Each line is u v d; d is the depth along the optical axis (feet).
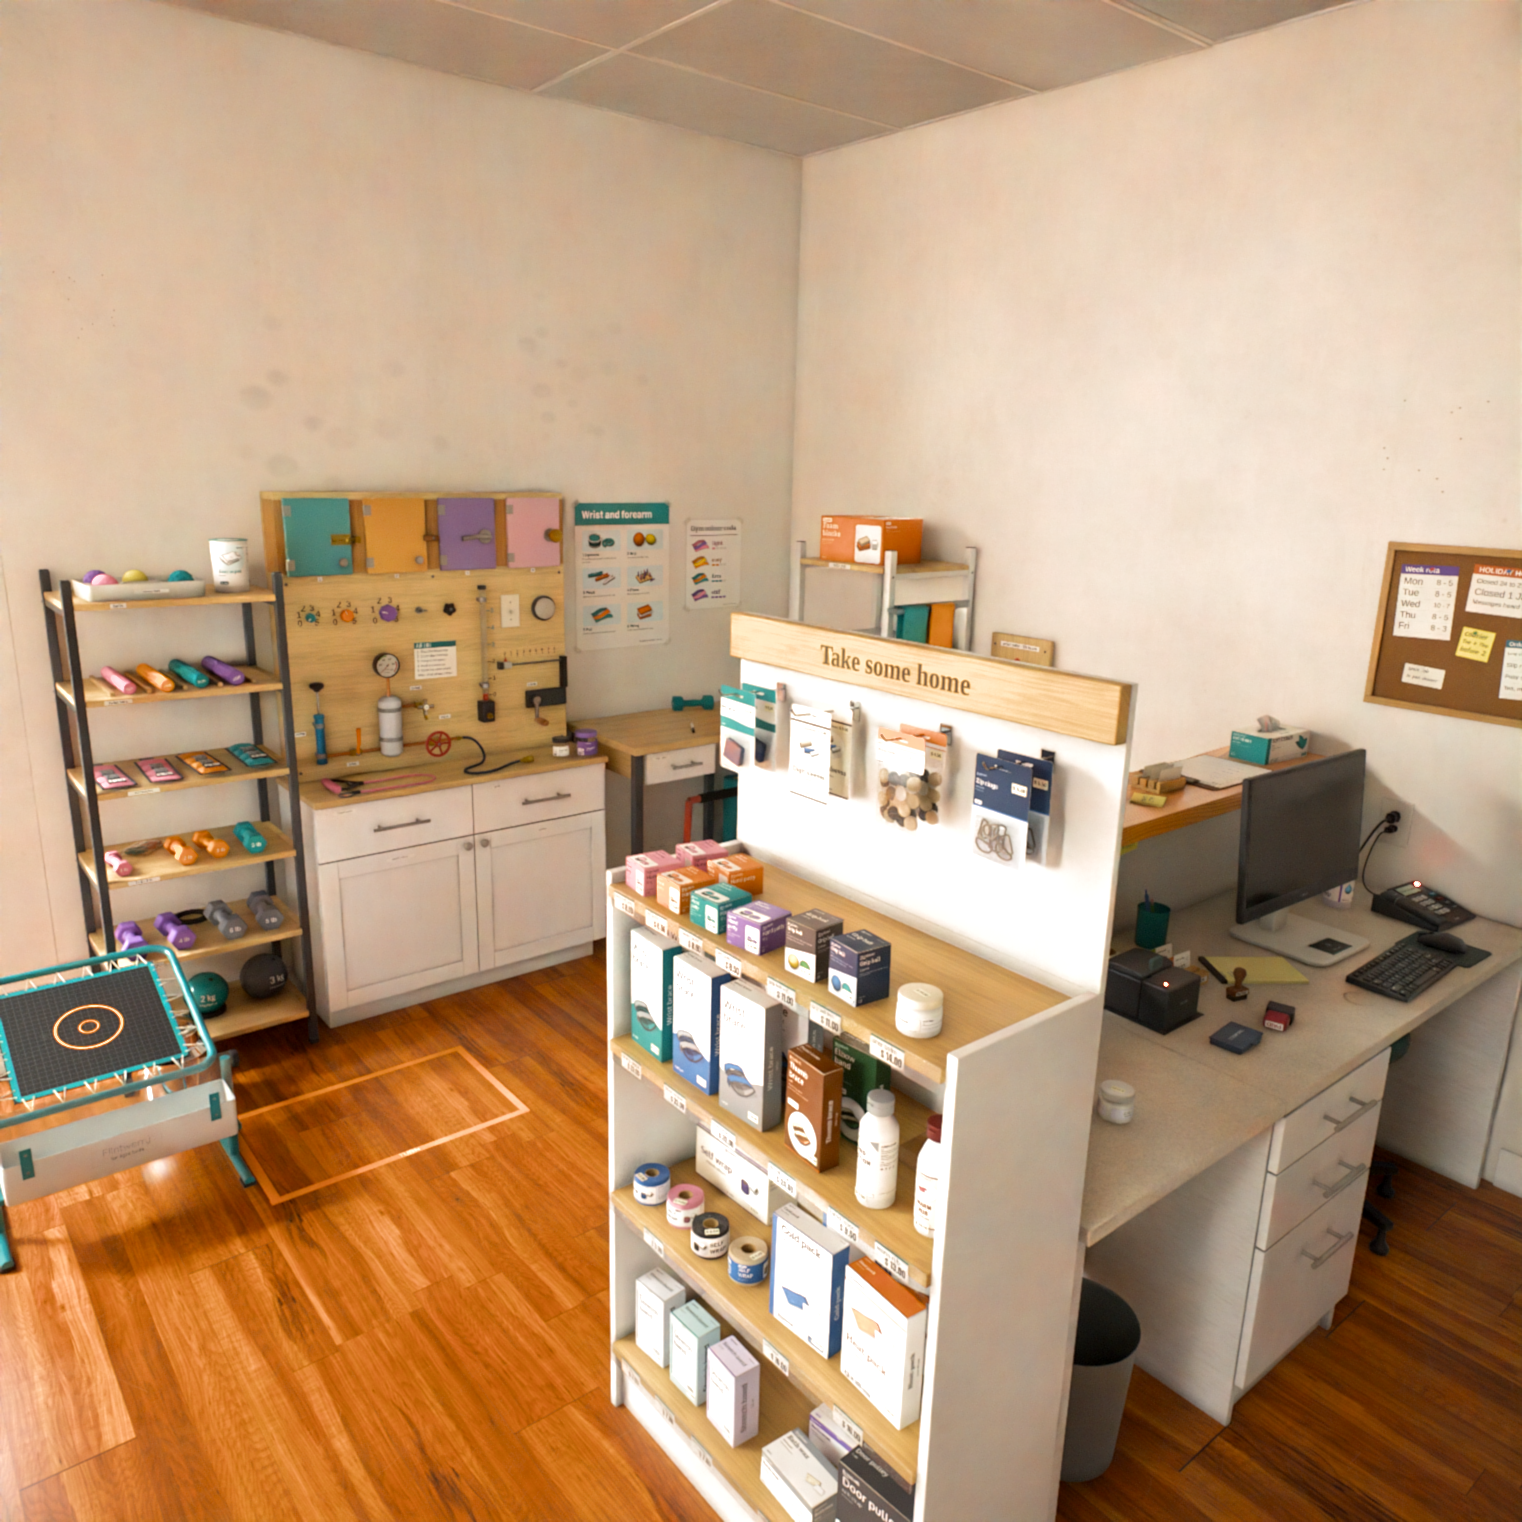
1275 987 8.349
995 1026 5.035
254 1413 7.410
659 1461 7.130
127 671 11.300
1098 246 11.903
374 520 12.027
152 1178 9.761
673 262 14.181
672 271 14.199
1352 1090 7.470
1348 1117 7.219
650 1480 6.996
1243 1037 7.491
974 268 13.167
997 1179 4.996
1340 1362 8.063
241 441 11.515
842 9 10.045
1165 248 11.336
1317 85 10.038
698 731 14.198
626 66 11.709
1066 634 12.880
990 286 13.028
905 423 14.314
